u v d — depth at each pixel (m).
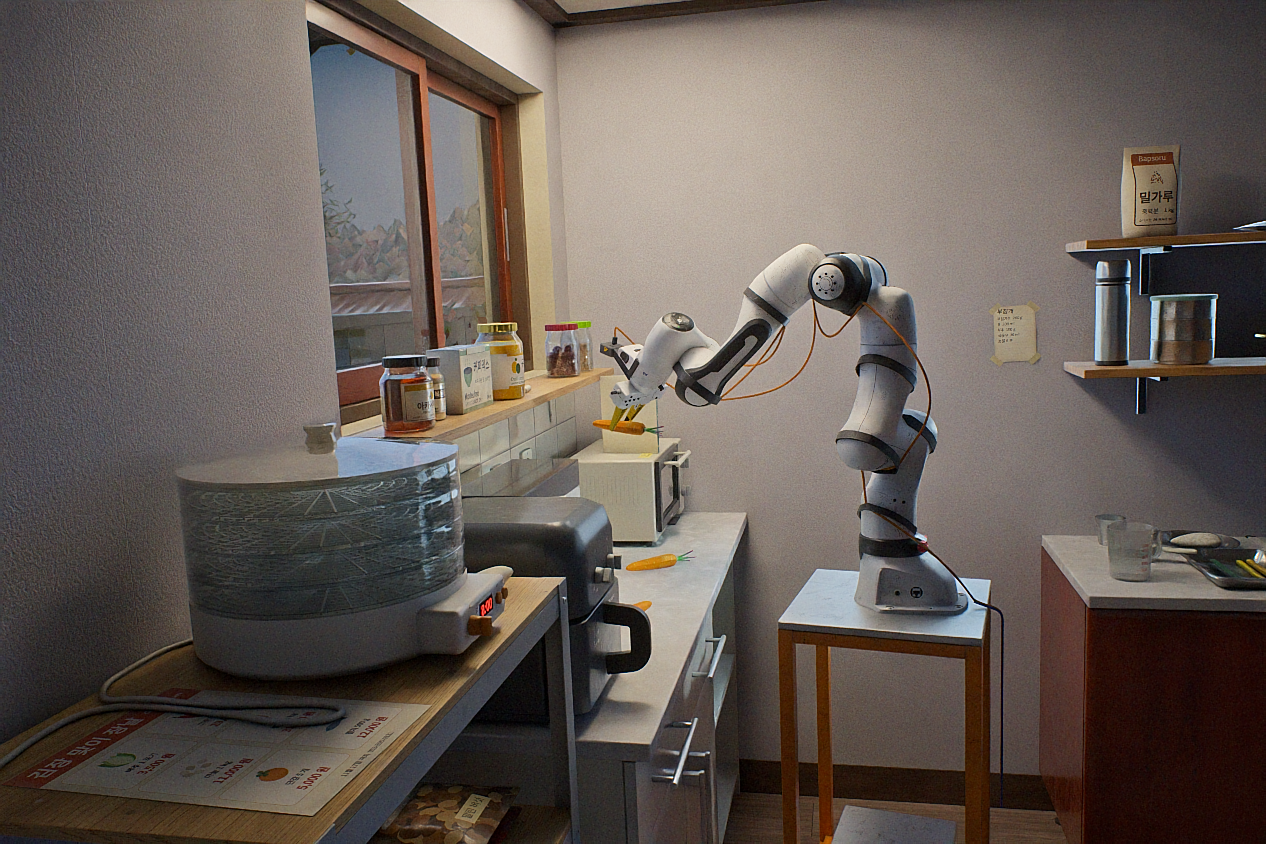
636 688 1.658
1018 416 2.713
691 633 1.909
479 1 2.237
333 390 1.573
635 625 1.595
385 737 0.908
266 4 1.405
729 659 2.908
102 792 0.827
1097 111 2.568
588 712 1.571
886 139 2.683
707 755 1.936
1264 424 2.590
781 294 2.061
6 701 0.954
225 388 1.299
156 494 1.166
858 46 2.665
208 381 1.265
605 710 1.576
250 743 0.908
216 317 1.283
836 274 1.926
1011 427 2.720
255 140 1.374
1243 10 2.469
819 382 2.810
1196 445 2.631
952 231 2.681
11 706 0.960
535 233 2.765
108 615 1.088
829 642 1.933
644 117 2.807
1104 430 2.672
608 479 2.548
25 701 0.976
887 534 1.995
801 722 2.961
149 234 1.161
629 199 2.848
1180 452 2.641
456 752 1.527
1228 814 2.229
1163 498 2.666
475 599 1.115
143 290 1.150
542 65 2.703
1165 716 2.227
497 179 2.692
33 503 0.990
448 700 0.989
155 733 0.939
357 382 1.820
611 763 1.476
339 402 1.755
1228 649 2.180
